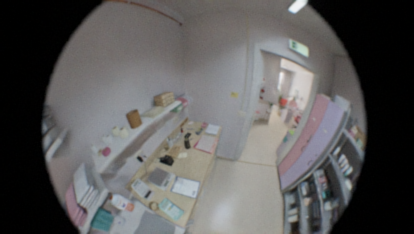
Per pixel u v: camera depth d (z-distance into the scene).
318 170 0.484
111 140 0.350
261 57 0.801
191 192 0.647
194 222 0.915
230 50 0.850
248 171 1.668
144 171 0.762
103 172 0.338
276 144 2.239
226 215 0.999
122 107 0.494
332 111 0.309
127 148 0.583
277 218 0.709
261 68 0.887
